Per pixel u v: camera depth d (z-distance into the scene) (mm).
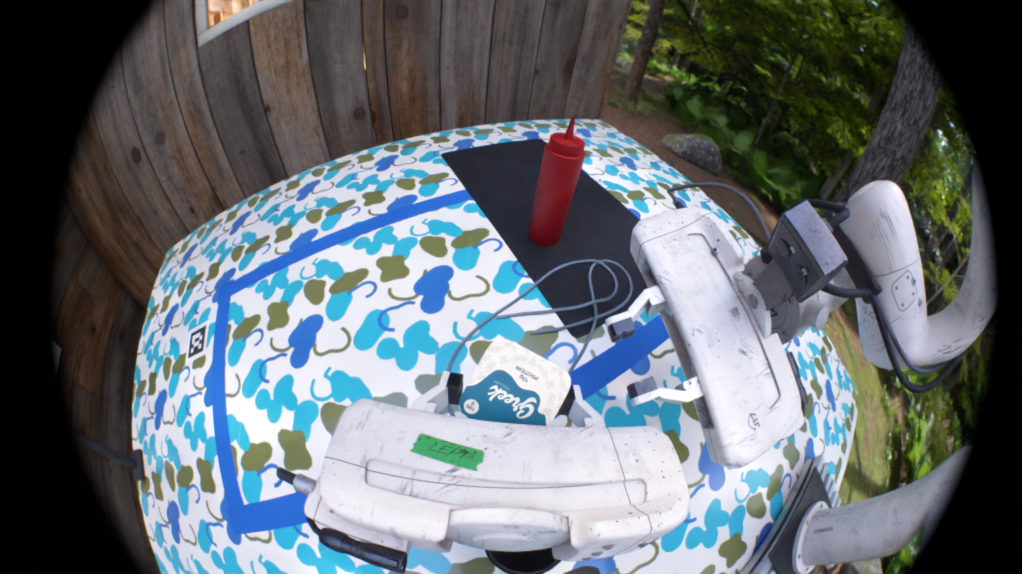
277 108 475
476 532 91
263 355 270
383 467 107
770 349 136
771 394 125
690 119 3667
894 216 53
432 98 761
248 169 538
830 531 95
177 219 404
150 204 269
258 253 366
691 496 240
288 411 240
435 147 619
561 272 416
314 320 317
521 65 796
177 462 118
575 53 824
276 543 136
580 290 401
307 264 368
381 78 613
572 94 994
